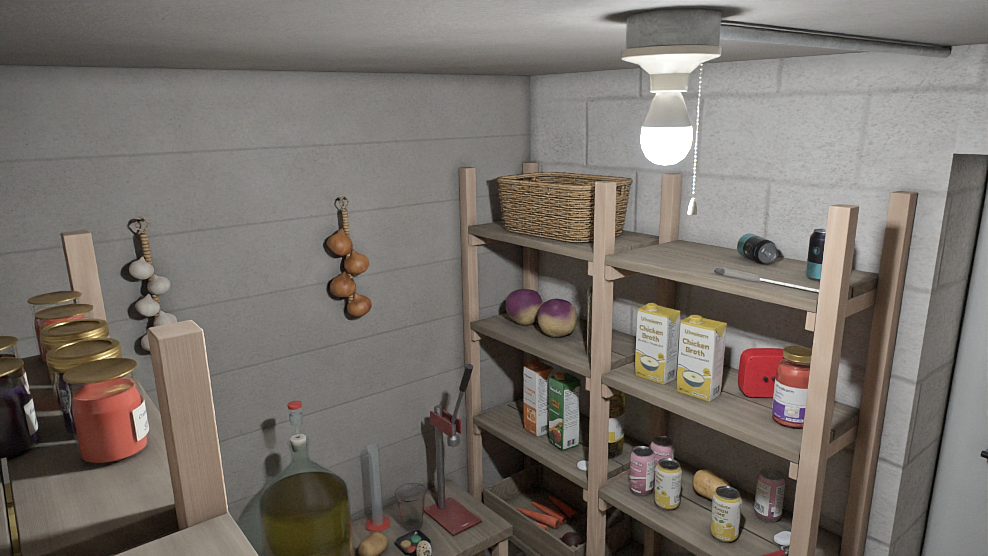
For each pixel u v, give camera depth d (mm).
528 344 1945
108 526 596
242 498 1821
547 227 1844
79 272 1041
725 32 804
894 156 1362
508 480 2349
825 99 1450
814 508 1318
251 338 1749
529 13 714
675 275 1477
